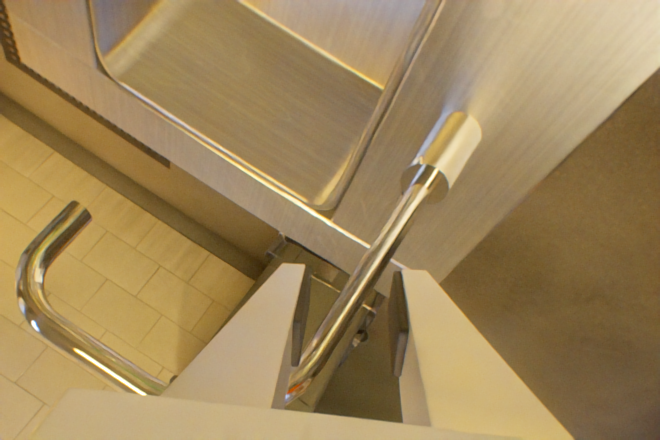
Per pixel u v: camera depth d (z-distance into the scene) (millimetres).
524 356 2159
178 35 842
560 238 1683
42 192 2616
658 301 1688
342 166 793
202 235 2651
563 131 521
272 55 855
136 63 811
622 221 1552
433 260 724
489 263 1890
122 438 54
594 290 1765
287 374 124
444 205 648
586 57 471
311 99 835
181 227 2650
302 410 1885
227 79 826
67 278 2473
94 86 838
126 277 2517
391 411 3095
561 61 481
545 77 496
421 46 530
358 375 2978
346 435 54
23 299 433
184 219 2669
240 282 2592
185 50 833
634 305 1737
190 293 2533
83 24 754
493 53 502
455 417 90
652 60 453
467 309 2119
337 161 799
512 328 2073
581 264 1716
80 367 2332
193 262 2596
